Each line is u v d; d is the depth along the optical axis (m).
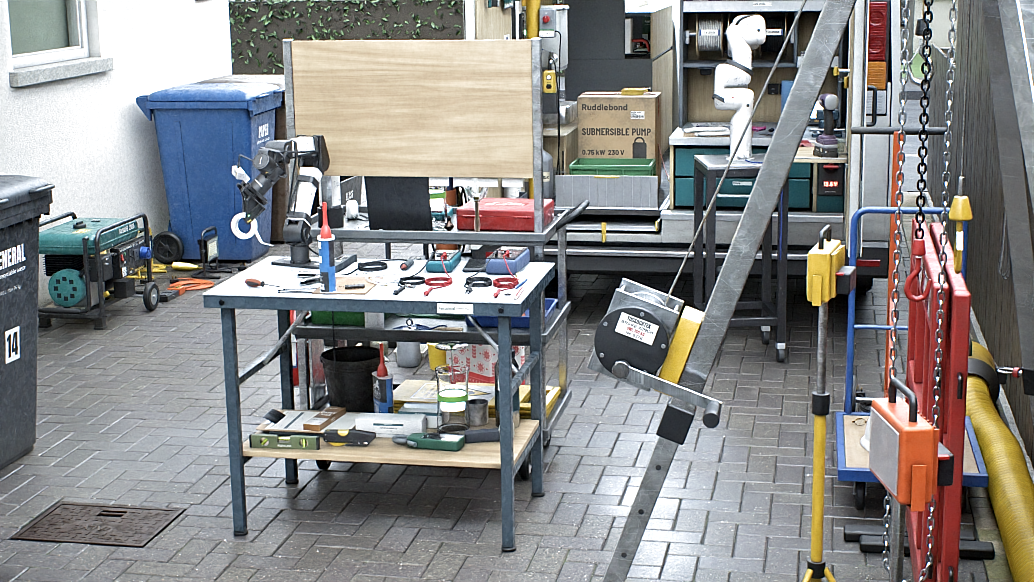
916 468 2.256
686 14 7.889
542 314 5.342
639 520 3.127
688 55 8.020
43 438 6.064
